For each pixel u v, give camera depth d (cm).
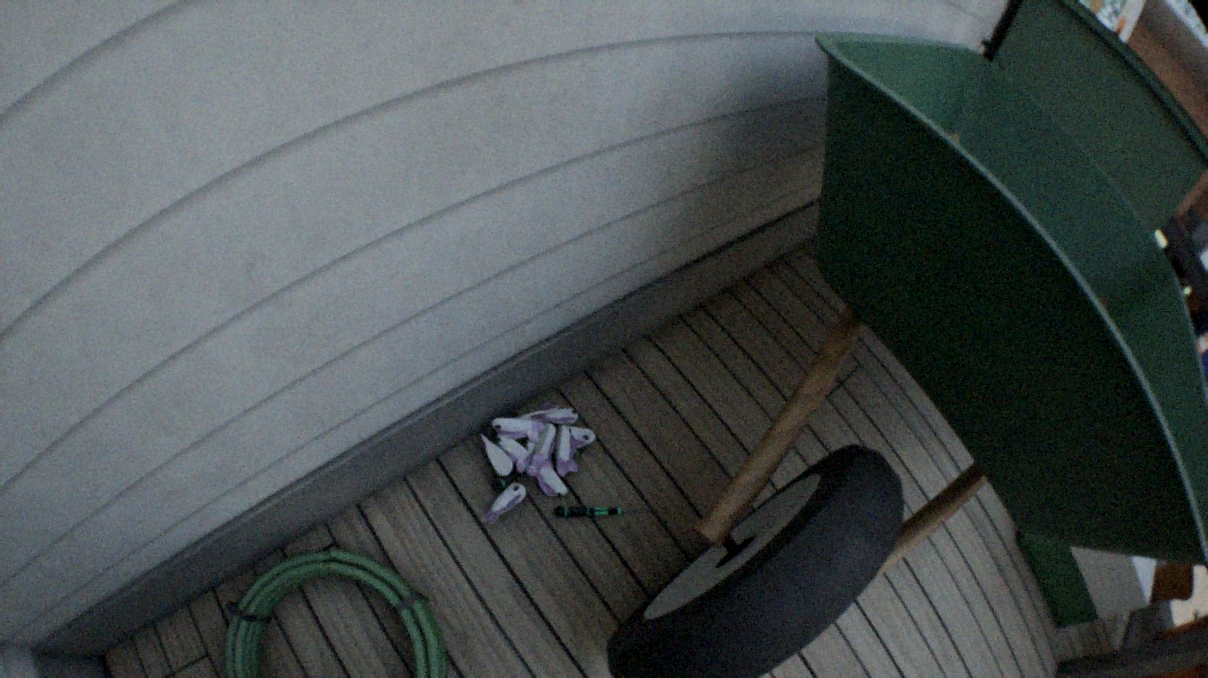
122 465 37.1
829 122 32.2
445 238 40.7
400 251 39.0
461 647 65.2
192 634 64.6
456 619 66.9
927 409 79.8
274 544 68.1
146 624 63.1
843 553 31.5
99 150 17.5
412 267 41.4
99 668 59.9
